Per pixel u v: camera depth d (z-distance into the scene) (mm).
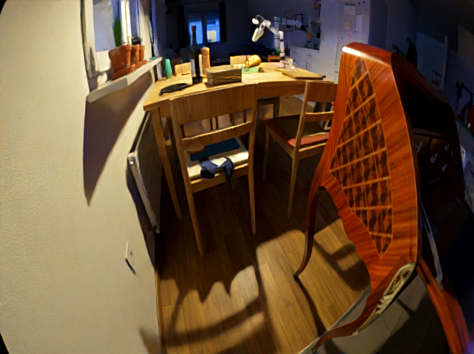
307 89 786
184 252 1043
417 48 2512
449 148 319
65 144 274
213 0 5051
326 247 1029
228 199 1390
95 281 312
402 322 524
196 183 835
